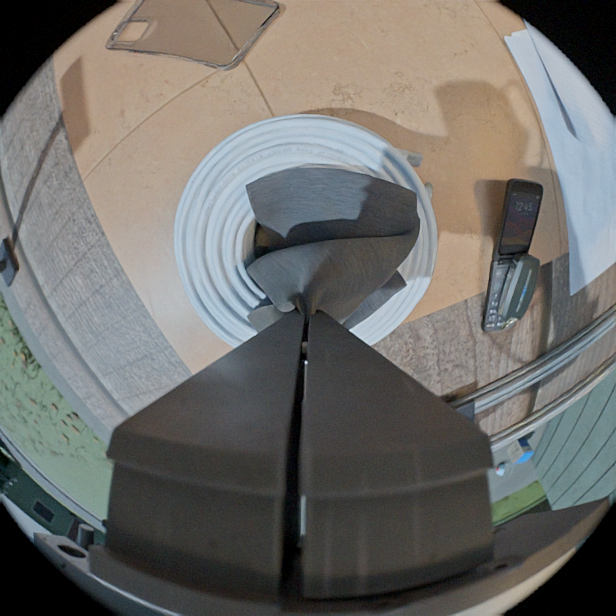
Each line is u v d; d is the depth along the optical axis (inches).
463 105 5.58
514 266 7.20
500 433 12.36
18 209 6.96
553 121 4.96
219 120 6.27
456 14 3.65
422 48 4.76
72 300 9.27
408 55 4.98
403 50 4.91
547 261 7.65
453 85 5.29
